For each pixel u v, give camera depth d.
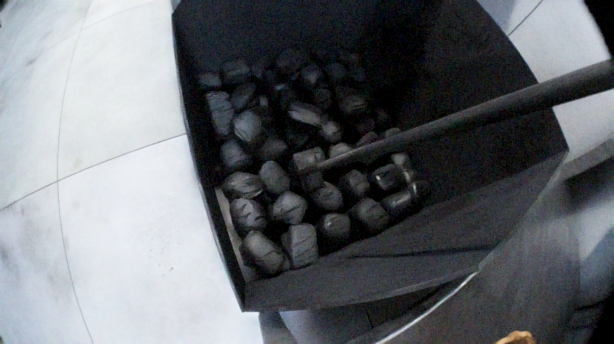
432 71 0.364
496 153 0.291
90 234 0.395
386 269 0.169
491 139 0.294
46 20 0.537
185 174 0.476
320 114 0.390
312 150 0.375
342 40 0.513
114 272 0.386
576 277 0.242
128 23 0.577
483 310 0.187
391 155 0.455
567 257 0.246
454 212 0.259
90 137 0.455
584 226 0.268
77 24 0.550
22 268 0.309
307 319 0.431
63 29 0.535
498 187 0.246
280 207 0.371
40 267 0.332
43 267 0.335
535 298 0.204
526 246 0.224
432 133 0.117
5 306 0.233
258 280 0.387
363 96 0.414
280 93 0.432
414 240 0.224
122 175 0.448
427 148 0.440
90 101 0.480
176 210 0.452
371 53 0.499
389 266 0.174
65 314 0.318
